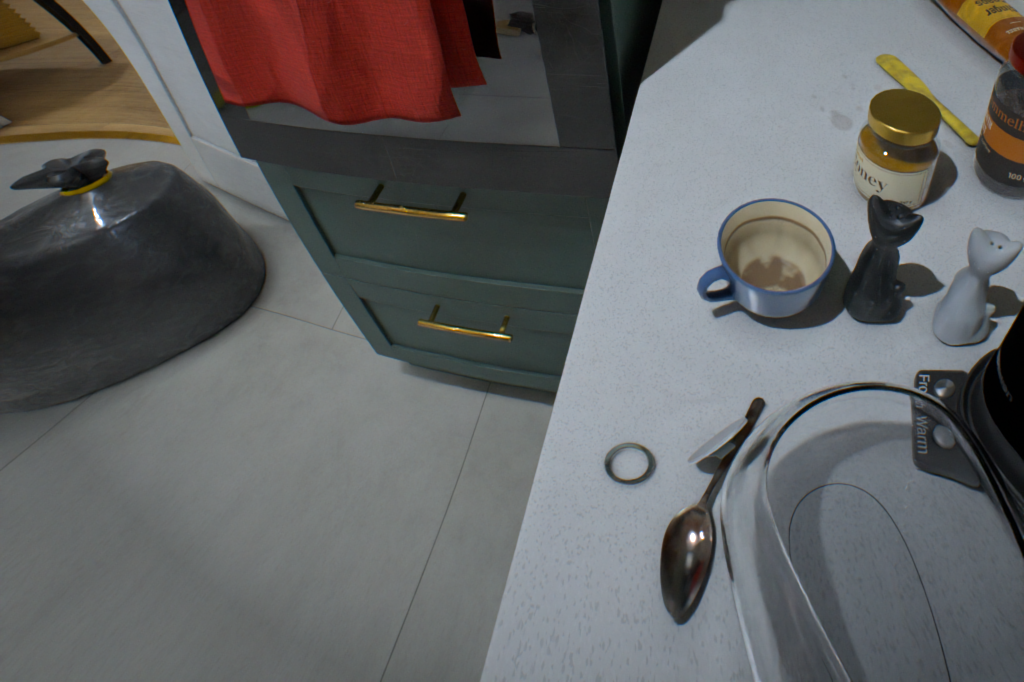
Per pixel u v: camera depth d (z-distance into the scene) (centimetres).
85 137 206.1
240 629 102.5
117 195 125.4
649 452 38.2
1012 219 53.0
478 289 97.8
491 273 96.1
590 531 33.9
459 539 101.9
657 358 45.1
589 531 33.9
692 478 36.6
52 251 119.7
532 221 87.8
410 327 110.9
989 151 55.1
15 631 112.0
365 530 104.9
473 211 88.6
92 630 108.6
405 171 81.3
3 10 230.0
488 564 99.2
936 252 51.2
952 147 61.7
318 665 97.8
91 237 120.9
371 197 85.1
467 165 78.8
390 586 100.0
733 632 31.0
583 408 41.8
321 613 100.5
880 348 44.2
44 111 222.8
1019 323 31.8
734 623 31.1
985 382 35.1
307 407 122.0
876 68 73.5
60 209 123.4
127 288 123.6
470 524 103.2
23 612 113.0
